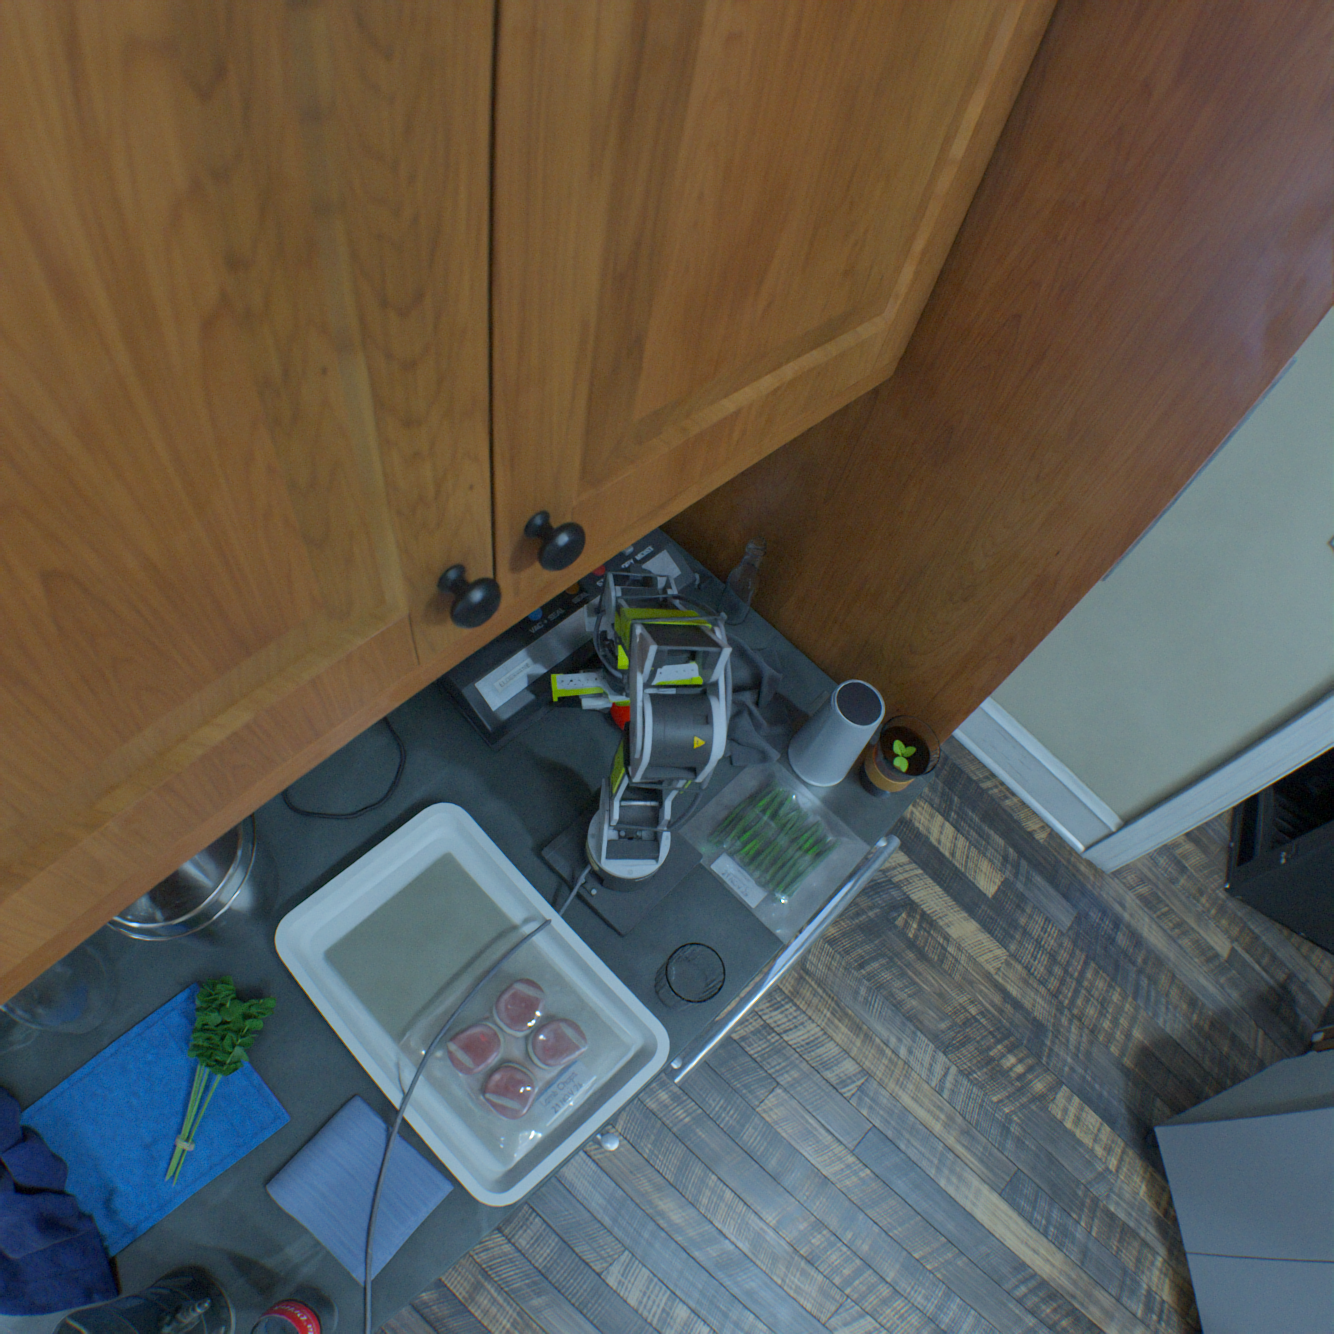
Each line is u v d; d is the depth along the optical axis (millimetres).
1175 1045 1824
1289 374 1072
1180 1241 1550
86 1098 726
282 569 345
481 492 419
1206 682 1530
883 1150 1634
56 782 313
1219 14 368
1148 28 409
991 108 497
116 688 309
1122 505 668
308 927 870
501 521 453
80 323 196
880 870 1989
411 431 345
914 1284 1479
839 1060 1733
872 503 906
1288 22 338
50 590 251
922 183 516
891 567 944
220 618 334
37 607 250
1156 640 1579
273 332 257
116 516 254
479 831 941
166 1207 687
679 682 999
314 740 464
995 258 619
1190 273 503
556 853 950
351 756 993
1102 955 1937
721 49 295
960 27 394
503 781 1007
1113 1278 1499
